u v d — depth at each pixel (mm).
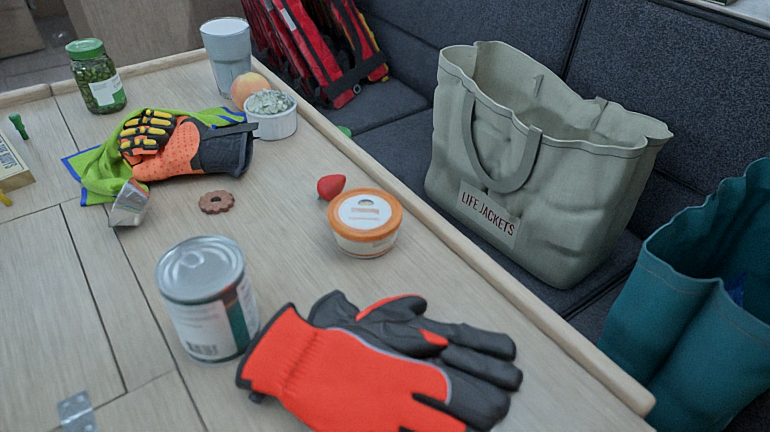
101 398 506
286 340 506
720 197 745
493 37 1254
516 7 1169
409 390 468
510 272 987
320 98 1390
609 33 1008
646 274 588
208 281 477
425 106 1498
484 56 1044
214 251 506
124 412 495
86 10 1484
